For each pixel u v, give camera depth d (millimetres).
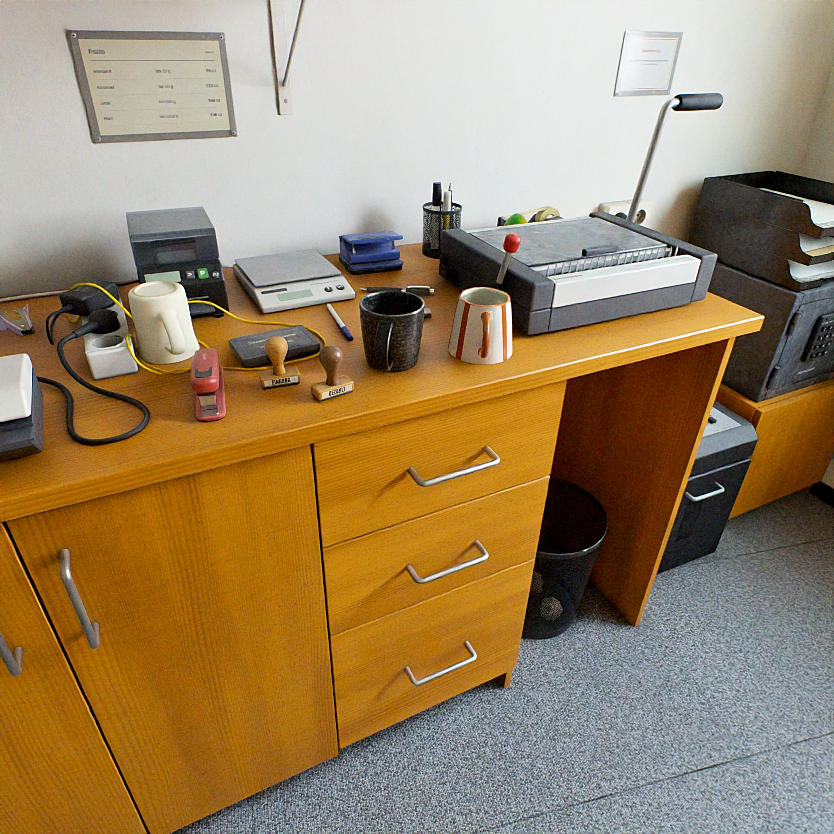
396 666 1120
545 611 1442
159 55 992
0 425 645
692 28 1419
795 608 1612
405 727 1317
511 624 1230
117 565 741
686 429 1249
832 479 1947
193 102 1045
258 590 868
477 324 859
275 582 875
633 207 1205
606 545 1574
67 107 975
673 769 1256
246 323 983
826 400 1707
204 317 999
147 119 1028
